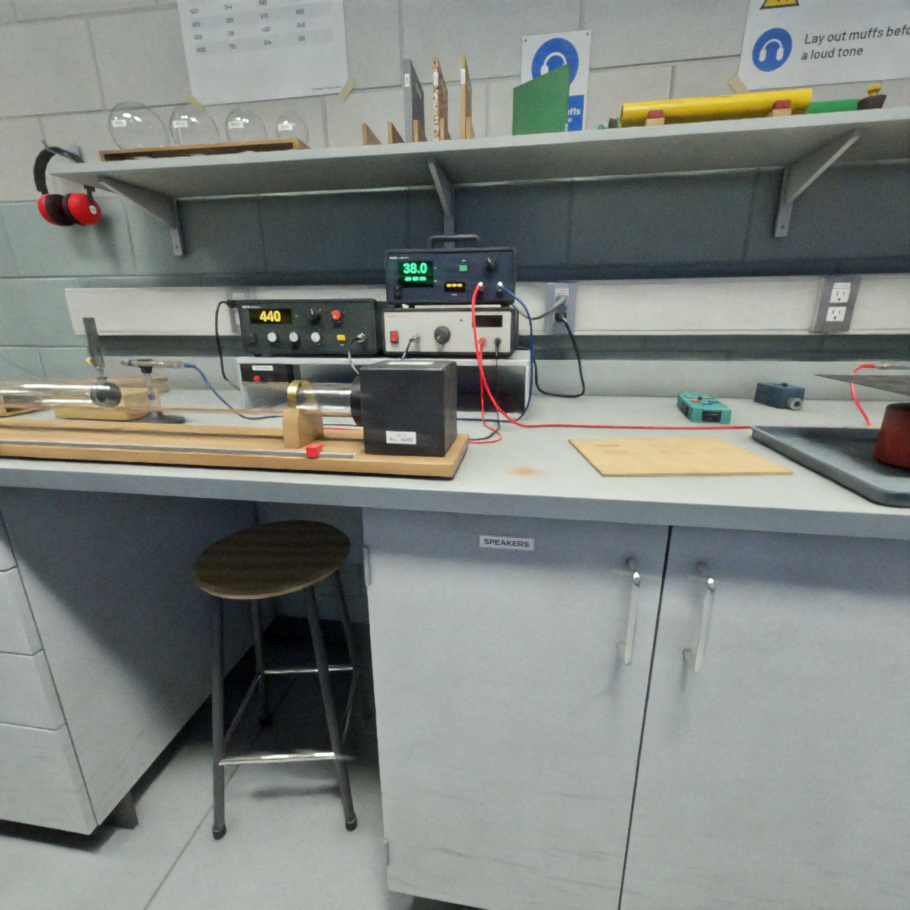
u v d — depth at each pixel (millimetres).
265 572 917
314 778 1151
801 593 563
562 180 1103
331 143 1161
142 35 1160
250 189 1163
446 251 893
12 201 1338
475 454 708
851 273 1065
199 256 1297
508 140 876
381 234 1203
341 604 1156
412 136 944
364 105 1125
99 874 961
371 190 1177
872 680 580
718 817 678
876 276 1020
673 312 1101
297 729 1287
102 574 938
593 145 877
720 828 683
